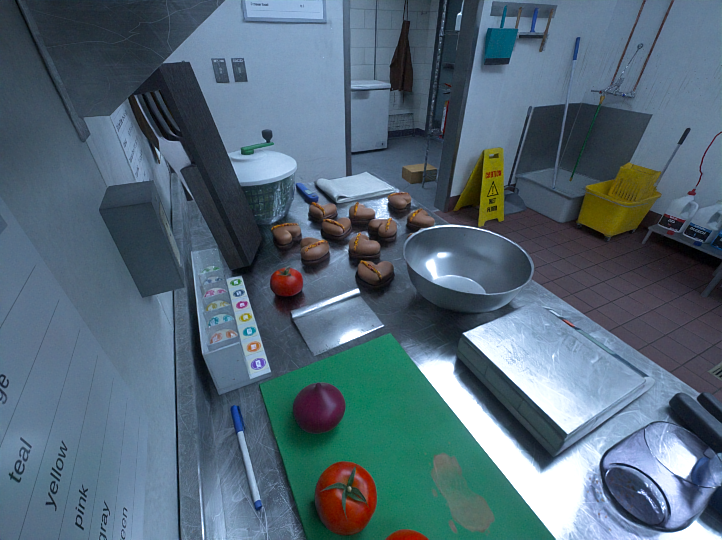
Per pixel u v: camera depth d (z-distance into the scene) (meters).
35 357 0.172
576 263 2.454
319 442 0.456
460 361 0.587
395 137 5.399
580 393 0.463
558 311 0.696
